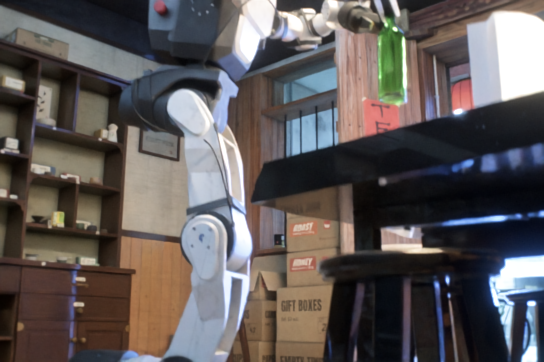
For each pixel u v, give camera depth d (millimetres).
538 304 2147
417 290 1090
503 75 1195
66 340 3639
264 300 4058
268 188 1310
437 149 1029
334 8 1886
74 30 4466
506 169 1043
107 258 4226
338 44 3740
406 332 882
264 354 3977
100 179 4229
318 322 3645
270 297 4172
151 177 4790
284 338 3805
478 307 939
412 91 3910
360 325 1329
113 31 4736
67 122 4132
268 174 1317
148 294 4578
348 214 1460
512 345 2025
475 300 943
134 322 4448
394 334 868
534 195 1182
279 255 4509
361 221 1378
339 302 1037
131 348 4393
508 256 1568
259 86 5033
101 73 4271
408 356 880
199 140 1560
